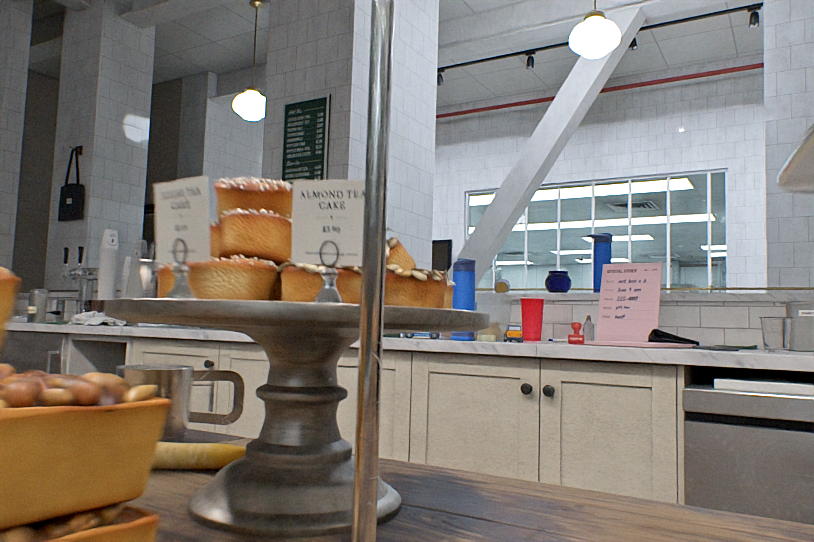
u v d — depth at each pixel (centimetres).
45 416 25.3
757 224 600.0
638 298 222.3
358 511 30.3
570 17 506.4
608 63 484.1
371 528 30.3
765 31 420.4
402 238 417.0
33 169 708.8
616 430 173.3
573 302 255.2
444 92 735.4
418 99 437.9
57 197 510.1
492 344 188.2
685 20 526.5
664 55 621.4
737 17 544.3
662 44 598.2
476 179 750.2
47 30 582.9
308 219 45.6
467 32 551.9
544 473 181.2
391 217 406.1
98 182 495.1
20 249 695.5
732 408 153.4
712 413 157.5
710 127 627.9
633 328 220.4
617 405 173.7
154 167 725.8
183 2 485.6
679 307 235.5
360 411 30.7
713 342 228.8
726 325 227.2
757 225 600.0
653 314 217.4
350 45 375.0
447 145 773.8
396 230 410.9
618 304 226.3
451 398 198.6
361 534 30.2
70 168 499.5
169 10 498.9
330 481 51.7
